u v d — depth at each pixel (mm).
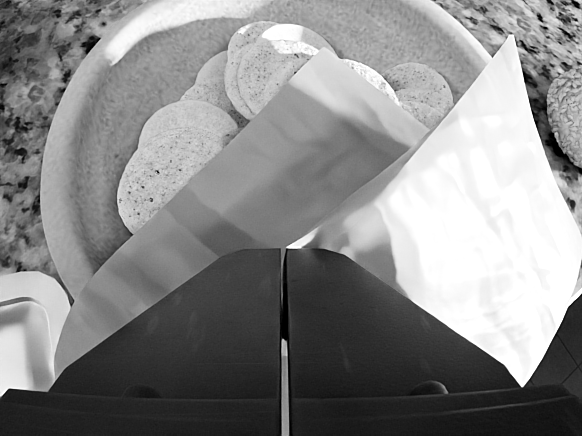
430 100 216
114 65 216
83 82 203
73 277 167
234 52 222
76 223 179
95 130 208
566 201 272
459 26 223
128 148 221
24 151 265
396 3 231
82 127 200
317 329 77
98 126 210
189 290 93
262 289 93
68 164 189
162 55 233
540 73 312
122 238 195
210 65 241
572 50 325
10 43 298
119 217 201
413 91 218
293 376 63
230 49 222
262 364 66
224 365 66
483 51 219
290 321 80
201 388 60
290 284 96
